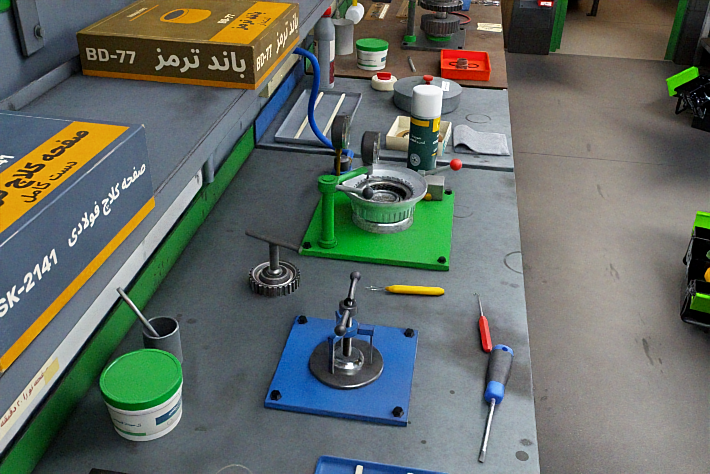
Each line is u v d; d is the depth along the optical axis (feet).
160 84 2.641
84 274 1.533
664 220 10.688
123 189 1.660
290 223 4.633
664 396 7.439
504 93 6.883
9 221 1.312
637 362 7.891
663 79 16.439
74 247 1.480
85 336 3.067
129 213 1.704
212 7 2.998
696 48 17.143
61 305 1.458
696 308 7.902
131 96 2.526
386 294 3.982
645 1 23.342
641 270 9.494
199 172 4.271
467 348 3.599
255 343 3.590
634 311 8.703
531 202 11.075
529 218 10.635
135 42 2.599
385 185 4.685
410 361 3.454
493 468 2.945
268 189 5.035
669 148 13.019
